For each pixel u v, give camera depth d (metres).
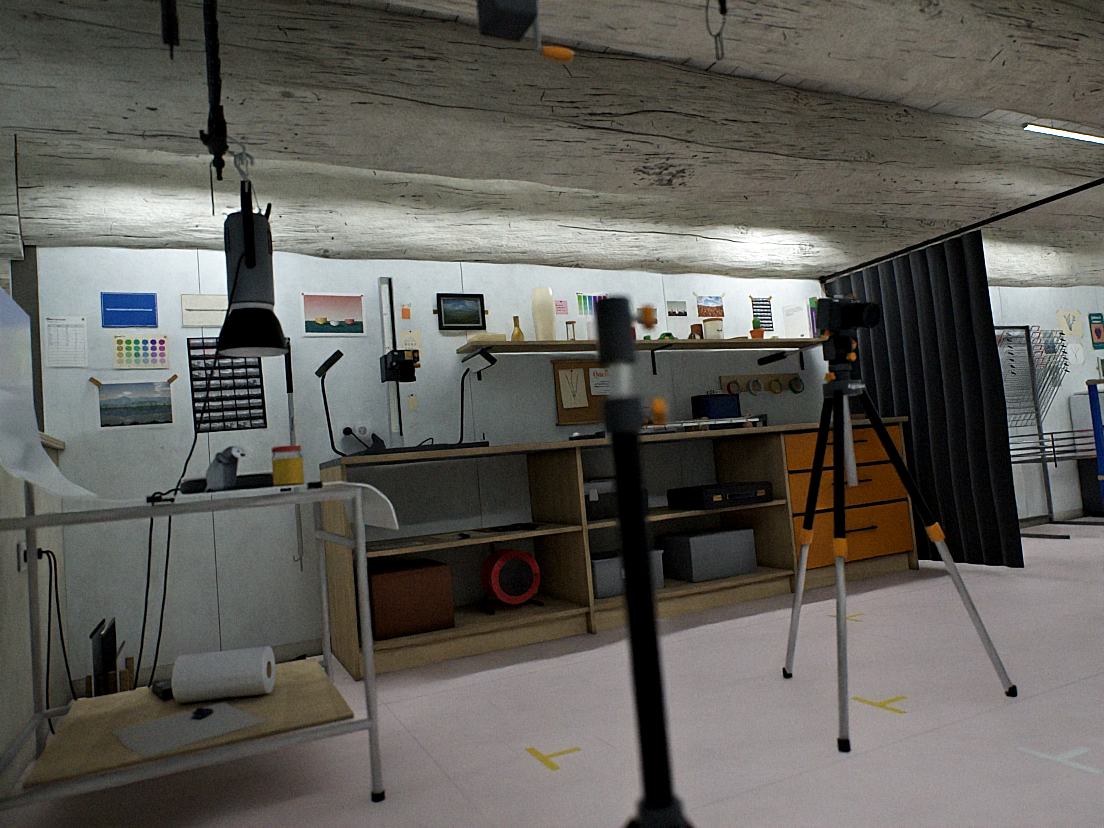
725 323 4.545
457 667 2.965
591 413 4.074
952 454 4.068
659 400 0.852
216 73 2.017
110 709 2.022
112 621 2.897
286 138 2.620
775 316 4.715
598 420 4.084
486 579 3.489
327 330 3.547
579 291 4.142
